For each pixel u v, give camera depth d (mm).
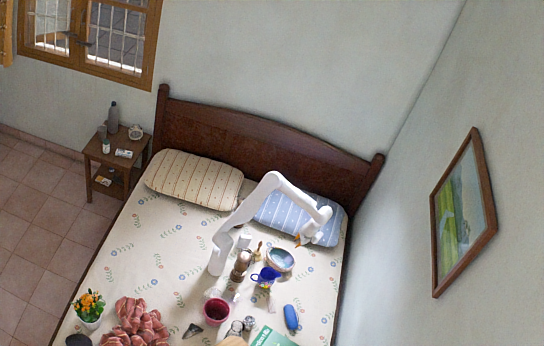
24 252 2861
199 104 2947
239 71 2768
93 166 3593
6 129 3529
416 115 2555
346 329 2495
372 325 2098
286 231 2893
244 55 2686
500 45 1607
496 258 1225
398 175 2547
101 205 3347
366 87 2671
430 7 2251
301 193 2346
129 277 2446
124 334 2096
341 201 3259
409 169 2378
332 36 2496
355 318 2408
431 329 1476
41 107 3283
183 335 2270
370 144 2942
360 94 2712
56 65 2980
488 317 1144
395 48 2463
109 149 2985
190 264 2611
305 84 2742
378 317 2059
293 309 2516
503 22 1613
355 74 2629
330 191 3215
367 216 2939
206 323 2365
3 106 3361
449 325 1359
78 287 2389
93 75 2992
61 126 3379
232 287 2568
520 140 1287
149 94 3012
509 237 1190
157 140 3178
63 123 3352
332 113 2843
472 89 1810
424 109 2432
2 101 3325
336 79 2677
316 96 2783
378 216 2681
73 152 3535
